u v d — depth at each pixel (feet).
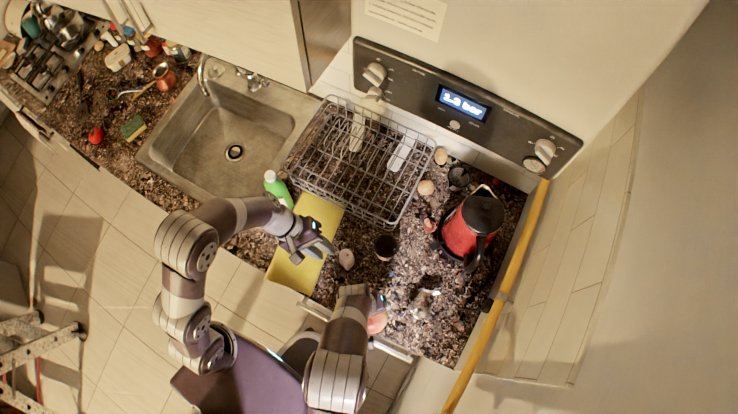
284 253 3.991
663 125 1.632
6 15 5.009
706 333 0.813
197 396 2.778
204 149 5.006
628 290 1.422
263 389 2.832
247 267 6.936
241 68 4.769
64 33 4.723
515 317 2.714
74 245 6.921
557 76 1.513
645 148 1.781
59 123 4.525
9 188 7.312
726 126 1.043
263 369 2.887
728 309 0.757
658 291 1.189
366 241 4.074
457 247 3.803
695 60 1.404
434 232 4.120
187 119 4.842
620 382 1.144
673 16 0.943
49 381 5.866
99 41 4.895
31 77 4.839
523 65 1.567
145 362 6.242
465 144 4.083
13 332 5.230
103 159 4.332
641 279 1.354
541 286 2.501
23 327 5.347
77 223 7.088
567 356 1.631
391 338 3.756
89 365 6.107
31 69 4.904
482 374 2.734
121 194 7.337
